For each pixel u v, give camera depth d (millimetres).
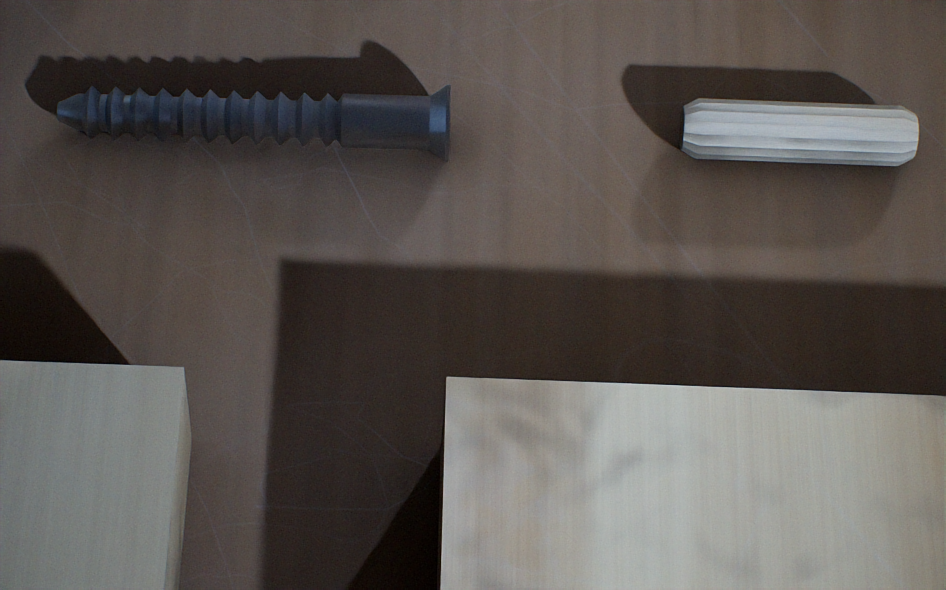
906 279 315
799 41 333
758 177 322
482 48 330
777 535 276
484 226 316
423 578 291
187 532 292
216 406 301
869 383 307
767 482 279
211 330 306
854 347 309
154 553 271
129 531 272
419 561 292
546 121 325
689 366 307
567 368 306
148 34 329
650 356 307
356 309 309
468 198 318
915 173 323
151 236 313
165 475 276
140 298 308
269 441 299
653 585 272
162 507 274
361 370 304
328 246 313
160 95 315
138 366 283
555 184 320
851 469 281
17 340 304
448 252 314
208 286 310
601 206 318
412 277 312
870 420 284
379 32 331
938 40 334
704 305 312
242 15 331
